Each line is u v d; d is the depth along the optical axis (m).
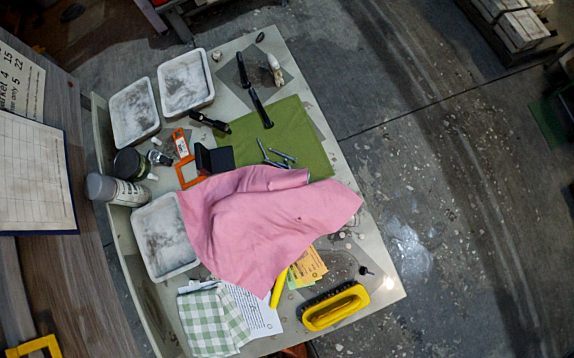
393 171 1.535
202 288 0.611
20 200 0.275
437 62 1.668
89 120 1.678
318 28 1.738
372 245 0.631
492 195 1.489
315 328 0.560
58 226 0.331
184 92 0.718
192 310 0.593
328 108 1.618
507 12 1.473
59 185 0.359
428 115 1.595
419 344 1.345
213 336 0.582
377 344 1.357
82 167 0.506
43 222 0.304
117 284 1.452
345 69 1.667
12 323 0.208
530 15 1.423
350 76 1.656
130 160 0.618
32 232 0.280
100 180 0.473
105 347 0.366
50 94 0.446
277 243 0.618
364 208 0.648
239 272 0.594
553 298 1.341
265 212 0.566
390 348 1.349
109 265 1.476
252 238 0.595
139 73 1.729
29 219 0.281
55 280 0.330
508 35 1.483
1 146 0.262
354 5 1.776
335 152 0.675
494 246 1.431
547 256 1.398
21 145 0.299
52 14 1.986
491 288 1.385
